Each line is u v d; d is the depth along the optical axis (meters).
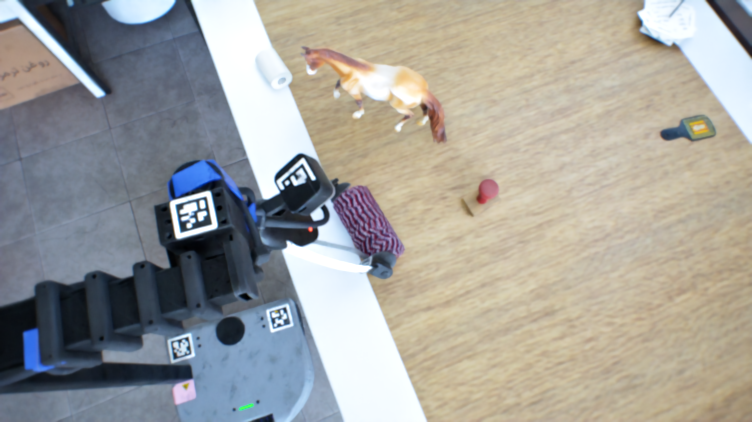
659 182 0.747
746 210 0.734
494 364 0.651
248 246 0.414
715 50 0.835
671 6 0.831
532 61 0.817
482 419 0.627
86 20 1.732
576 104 0.791
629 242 0.713
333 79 0.796
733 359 0.660
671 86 0.807
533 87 0.800
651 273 0.698
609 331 0.669
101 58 1.679
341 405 0.630
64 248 1.450
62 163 1.543
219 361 1.200
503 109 0.784
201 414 1.158
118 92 1.635
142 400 1.313
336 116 0.773
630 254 0.707
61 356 0.314
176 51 1.696
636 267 0.700
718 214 0.731
